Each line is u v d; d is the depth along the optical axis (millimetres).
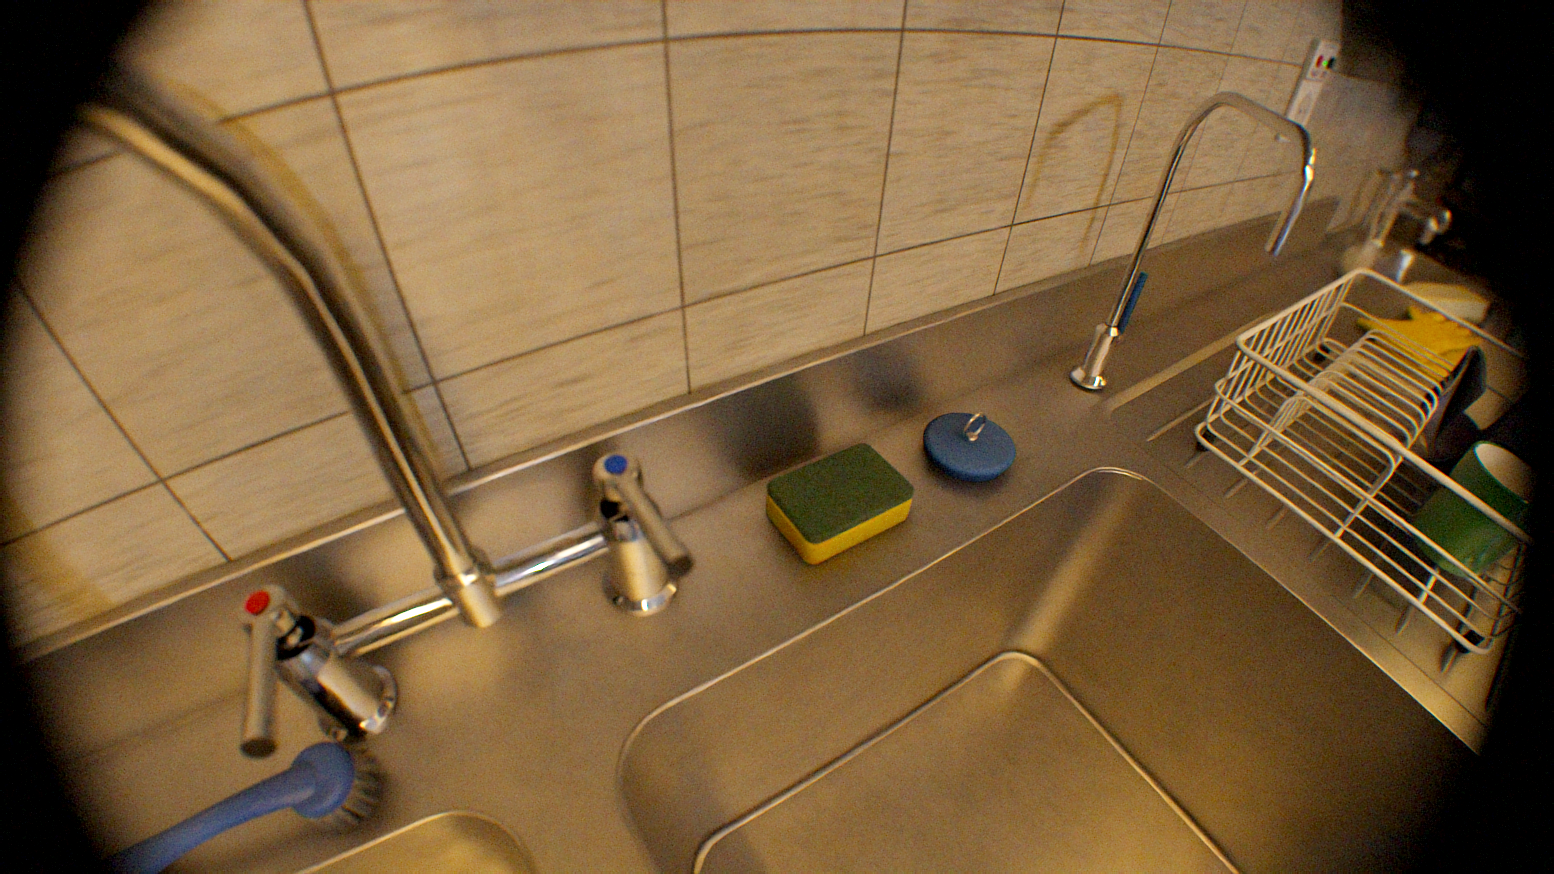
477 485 353
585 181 295
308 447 297
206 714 331
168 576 288
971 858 542
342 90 213
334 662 299
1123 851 537
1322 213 882
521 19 232
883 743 631
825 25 303
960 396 581
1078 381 597
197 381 246
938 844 553
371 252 260
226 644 317
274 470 293
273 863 273
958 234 463
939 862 540
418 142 242
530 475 370
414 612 319
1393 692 354
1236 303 764
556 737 341
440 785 315
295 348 265
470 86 239
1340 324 744
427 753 328
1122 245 606
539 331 333
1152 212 477
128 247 199
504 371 337
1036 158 454
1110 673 605
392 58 216
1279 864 466
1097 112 457
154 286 213
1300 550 451
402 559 355
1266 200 752
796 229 382
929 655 564
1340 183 901
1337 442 557
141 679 294
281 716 336
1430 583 394
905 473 505
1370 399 576
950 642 575
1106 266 588
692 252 354
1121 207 561
